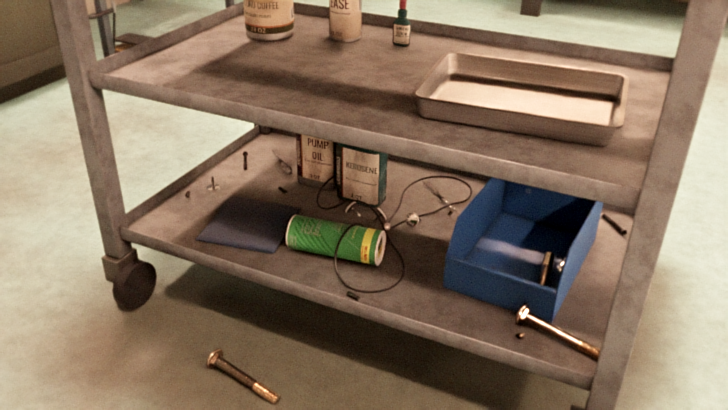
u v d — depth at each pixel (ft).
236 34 4.835
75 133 7.118
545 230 4.644
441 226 4.695
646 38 10.088
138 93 3.854
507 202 4.781
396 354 4.400
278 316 4.701
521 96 3.905
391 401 4.063
